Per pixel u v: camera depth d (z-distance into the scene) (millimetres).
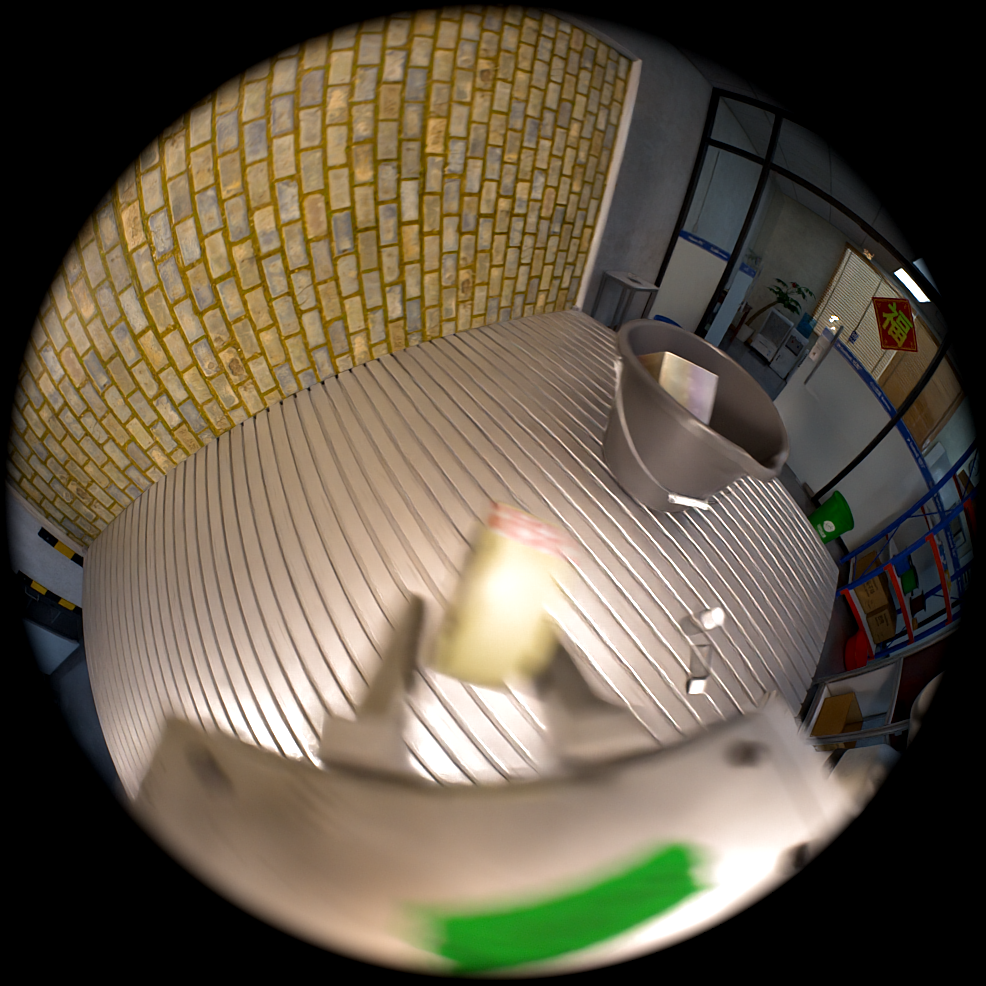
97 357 156
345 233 394
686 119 609
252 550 398
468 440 563
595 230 694
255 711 264
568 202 568
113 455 288
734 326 3717
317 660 330
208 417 466
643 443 409
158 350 279
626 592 429
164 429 386
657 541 482
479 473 523
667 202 1397
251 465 485
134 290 159
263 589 369
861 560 1132
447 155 343
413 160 325
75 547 219
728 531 513
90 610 203
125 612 257
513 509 83
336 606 377
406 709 54
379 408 589
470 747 295
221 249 252
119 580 281
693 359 488
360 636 360
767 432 378
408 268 542
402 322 651
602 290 1825
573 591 425
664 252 1915
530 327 838
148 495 409
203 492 437
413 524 460
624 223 1481
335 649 344
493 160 390
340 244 407
